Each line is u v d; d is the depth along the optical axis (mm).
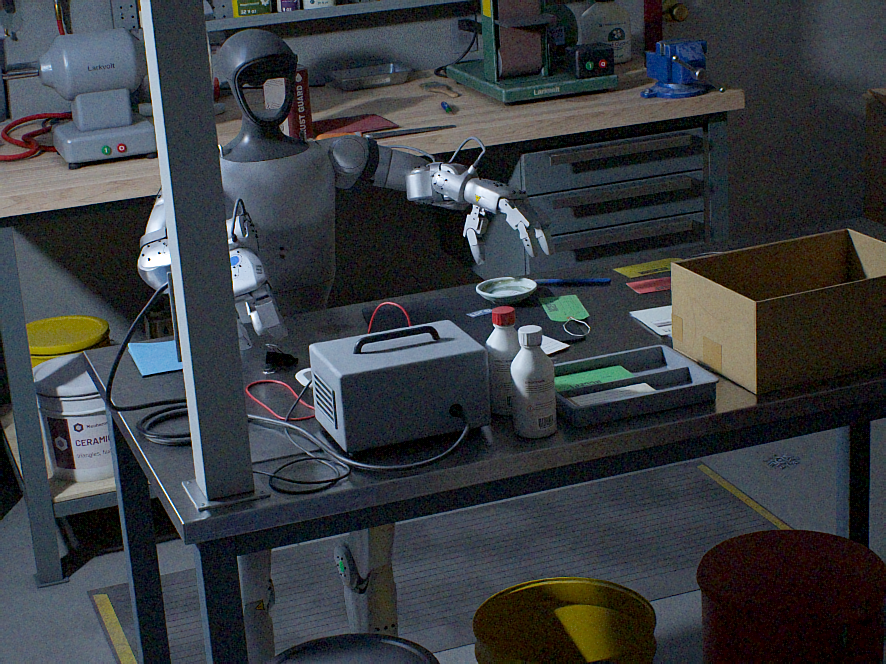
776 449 4502
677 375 2453
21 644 3778
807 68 5264
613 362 2503
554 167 4188
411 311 2821
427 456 2275
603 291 2870
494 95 4279
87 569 4099
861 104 5364
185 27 2004
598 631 3111
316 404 2361
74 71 3879
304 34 4628
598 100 4259
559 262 4263
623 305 2797
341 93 4534
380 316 2807
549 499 4277
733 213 5315
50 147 4097
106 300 4643
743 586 2935
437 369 2285
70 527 4324
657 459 2370
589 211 4252
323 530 2227
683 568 3893
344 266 4848
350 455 2294
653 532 4071
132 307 4673
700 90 4238
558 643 3134
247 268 2595
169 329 4436
